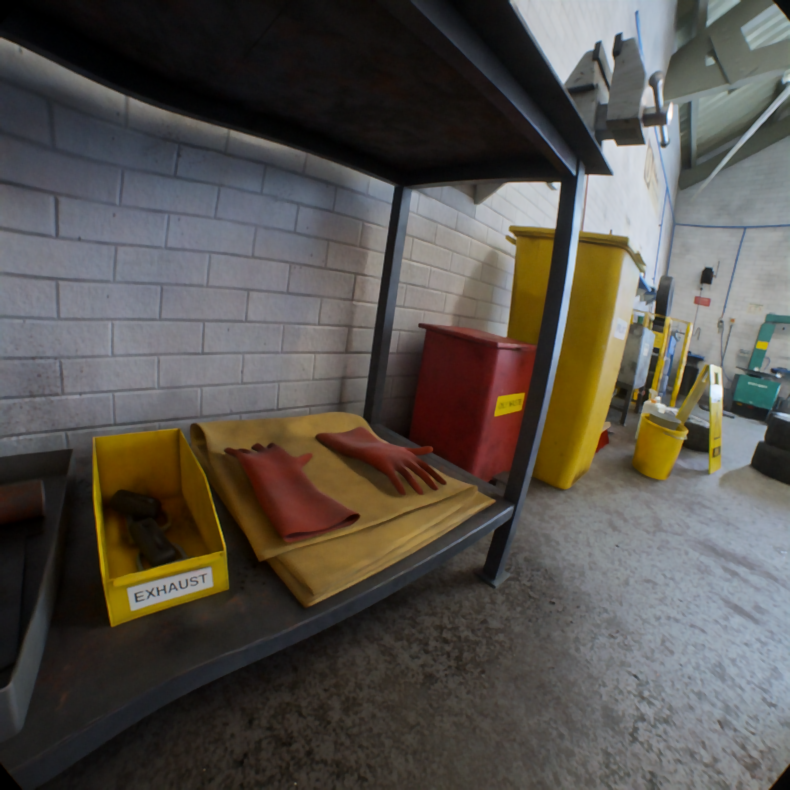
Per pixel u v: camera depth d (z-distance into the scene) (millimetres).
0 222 490
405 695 507
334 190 960
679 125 4531
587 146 559
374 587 481
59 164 520
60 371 599
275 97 578
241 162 761
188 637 332
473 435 1132
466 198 1348
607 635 653
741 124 4752
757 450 1990
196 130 664
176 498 563
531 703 505
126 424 725
